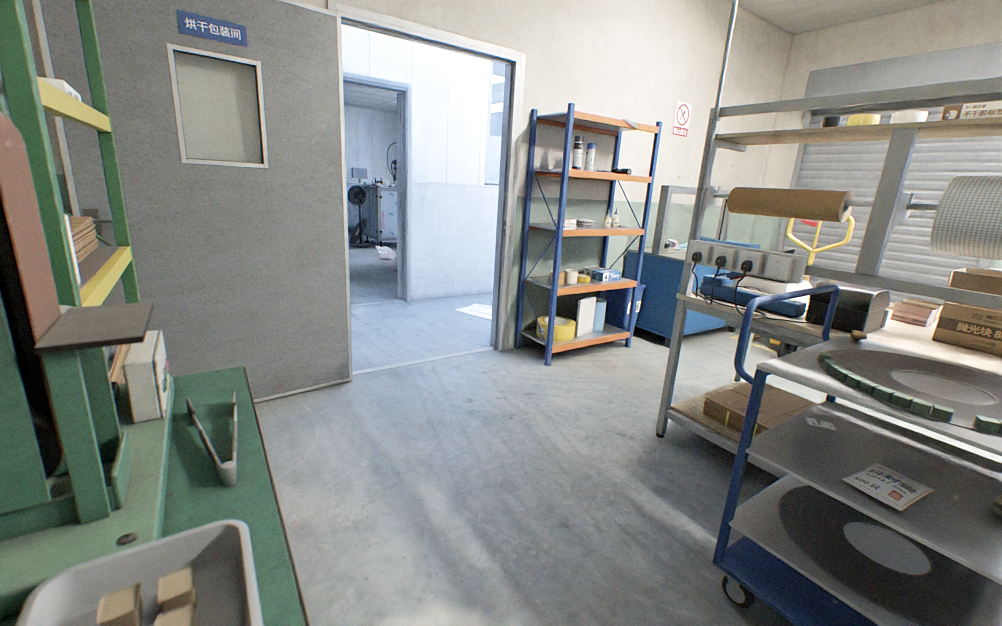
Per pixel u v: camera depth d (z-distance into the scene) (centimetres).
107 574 43.0
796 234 478.6
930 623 107.3
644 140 383.4
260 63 210.8
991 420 94.4
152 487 54.9
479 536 164.4
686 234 451.5
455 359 327.2
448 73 435.8
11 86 70.2
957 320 161.0
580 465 210.6
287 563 49.0
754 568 140.3
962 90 133.6
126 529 48.4
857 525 139.2
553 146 331.0
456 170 466.4
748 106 185.1
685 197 435.3
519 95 302.9
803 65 462.6
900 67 385.3
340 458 204.6
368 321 400.8
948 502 112.0
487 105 467.7
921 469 125.6
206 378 90.6
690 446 232.4
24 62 70.3
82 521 48.6
